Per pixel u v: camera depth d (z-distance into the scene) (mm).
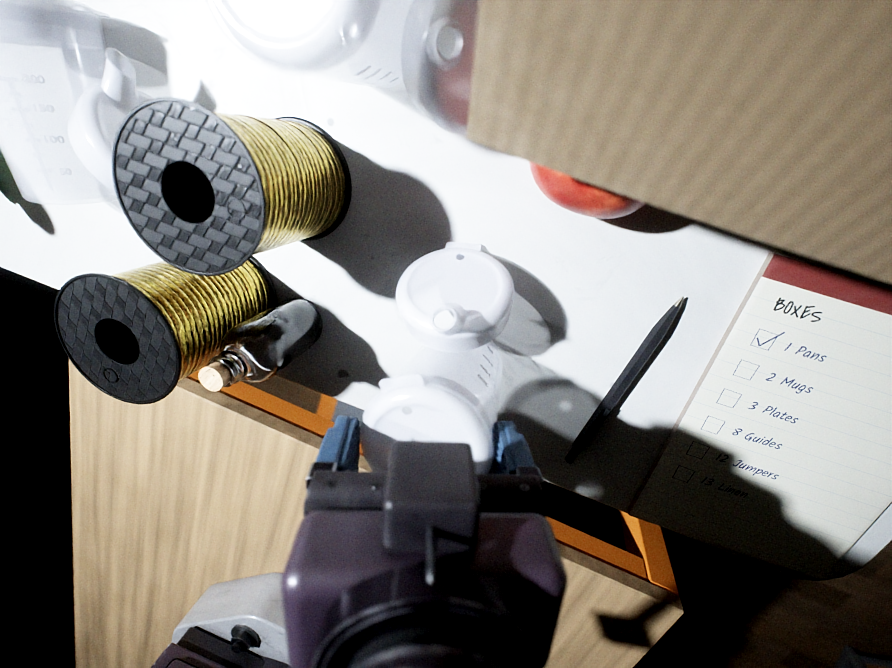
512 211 289
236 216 217
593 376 320
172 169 220
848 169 132
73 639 2079
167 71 298
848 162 130
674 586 368
